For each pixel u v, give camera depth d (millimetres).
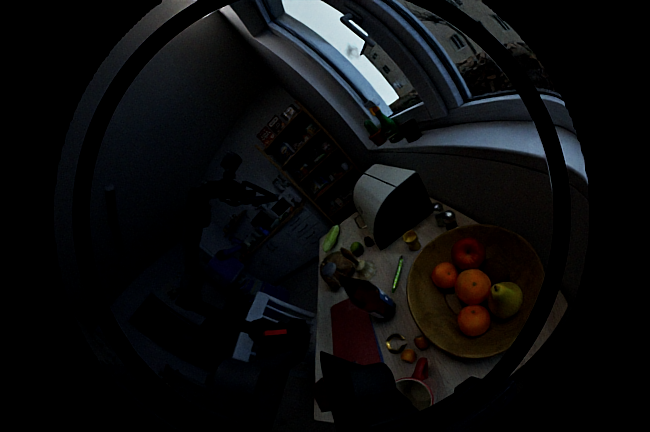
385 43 200
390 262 421
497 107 118
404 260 386
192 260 280
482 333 103
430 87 225
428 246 286
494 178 162
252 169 1925
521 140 82
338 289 497
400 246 436
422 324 182
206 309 305
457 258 206
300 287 1915
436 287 246
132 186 716
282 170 1595
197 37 311
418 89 262
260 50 627
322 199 2017
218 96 978
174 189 1442
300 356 342
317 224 1738
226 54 618
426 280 264
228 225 2243
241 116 1568
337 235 775
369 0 100
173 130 827
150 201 1092
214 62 610
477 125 187
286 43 509
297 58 565
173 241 2368
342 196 1928
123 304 862
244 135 1695
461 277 184
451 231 258
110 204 481
